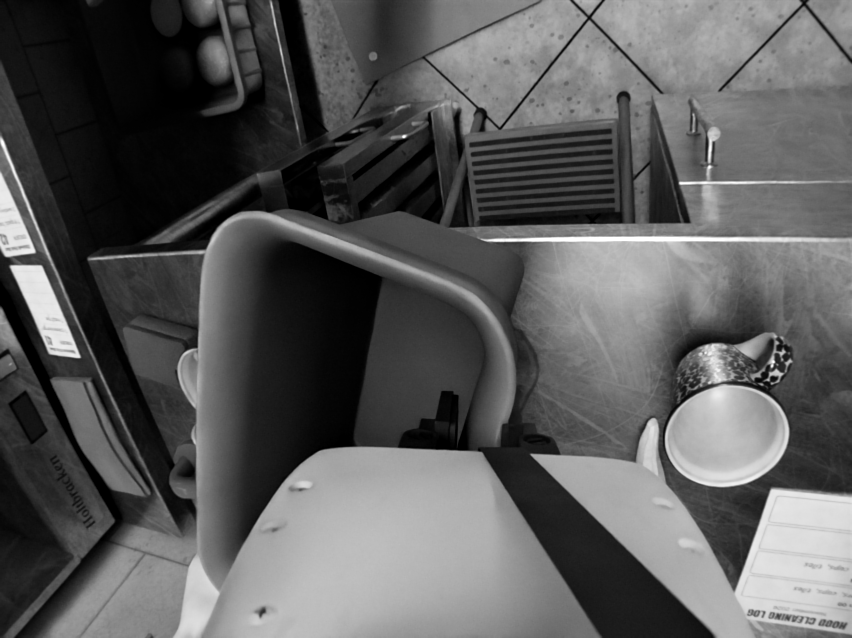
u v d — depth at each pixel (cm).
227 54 112.9
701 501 51.1
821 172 53.1
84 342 69.7
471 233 46.6
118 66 119.5
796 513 48.1
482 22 116.1
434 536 9.8
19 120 58.8
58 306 67.7
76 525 80.5
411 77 128.1
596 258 43.0
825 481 45.7
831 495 46.0
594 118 119.9
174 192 141.1
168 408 70.2
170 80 118.5
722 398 44.1
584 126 100.4
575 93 118.6
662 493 12.3
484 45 119.5
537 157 105.8
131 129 121.0
